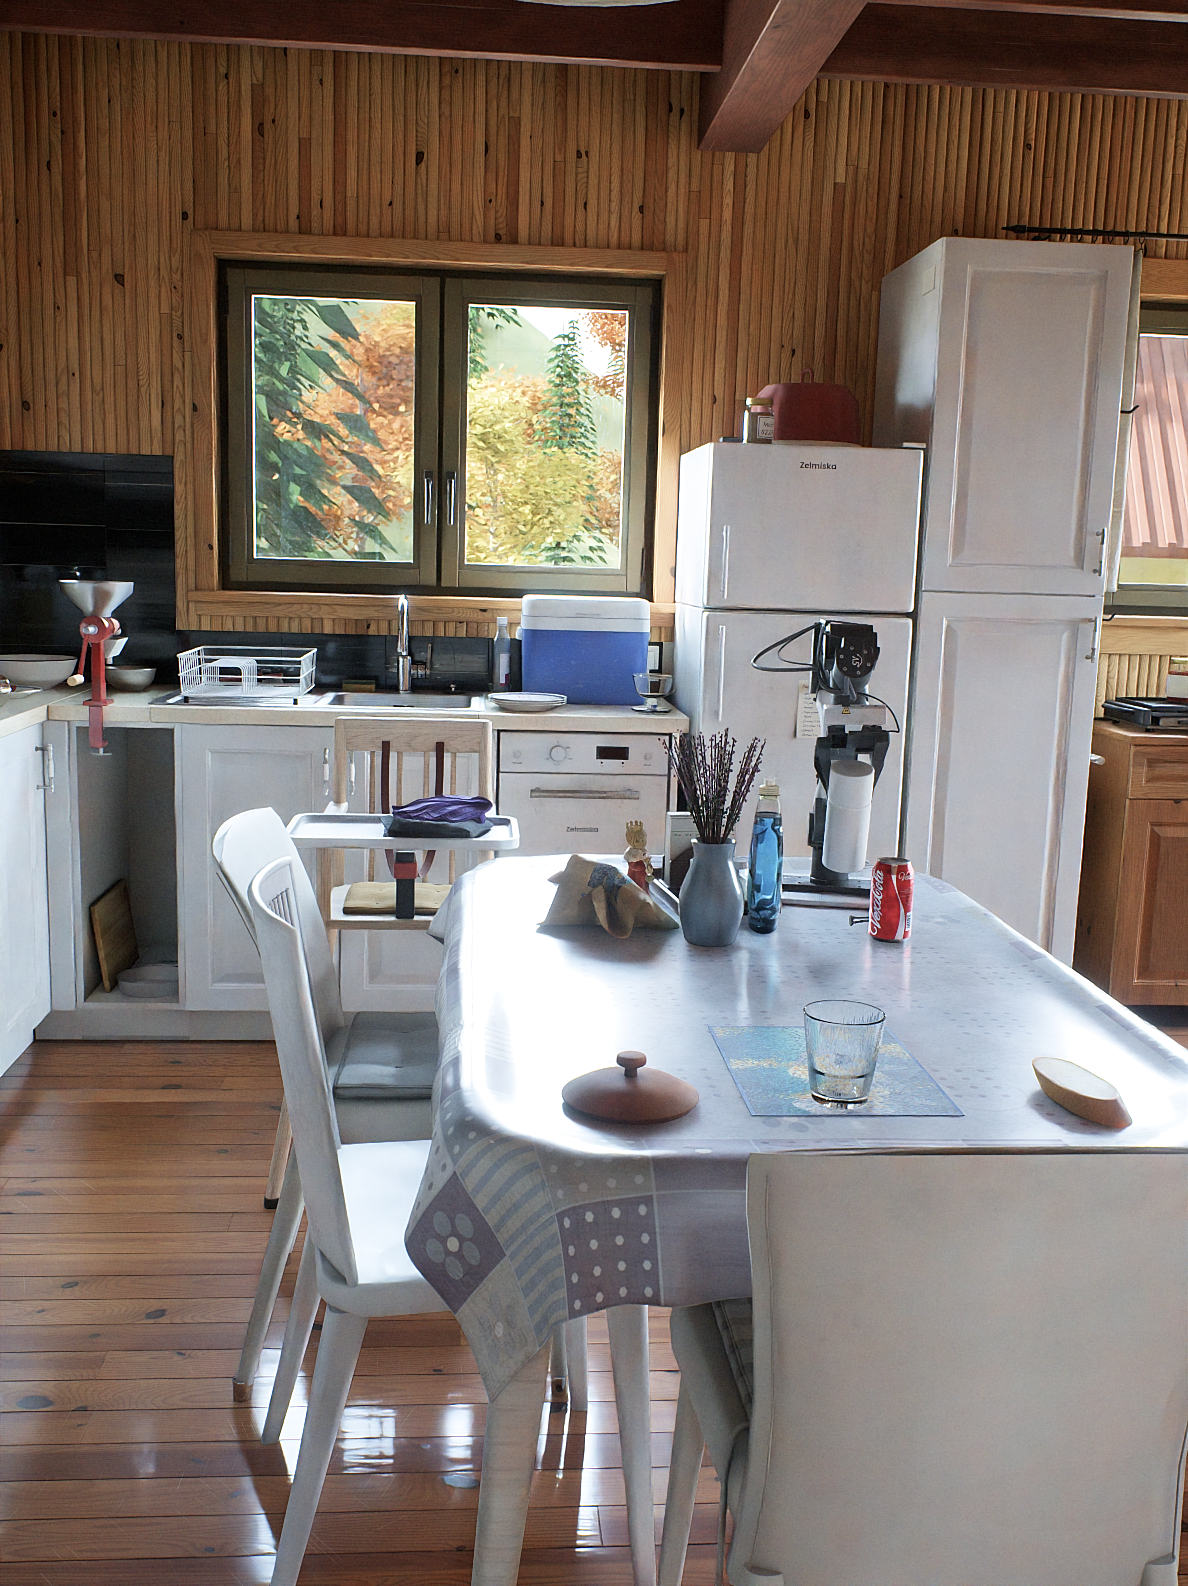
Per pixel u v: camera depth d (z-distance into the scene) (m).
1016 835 3.926
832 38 3.214
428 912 3.041
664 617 4.317
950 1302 1.202
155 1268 2.672
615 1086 1.483
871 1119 1.484
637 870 2.334
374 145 4.056
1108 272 3.698
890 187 4.185
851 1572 1.305
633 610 4.007
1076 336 3.720
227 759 3.730
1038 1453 1.276
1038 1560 1.310
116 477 4.139
